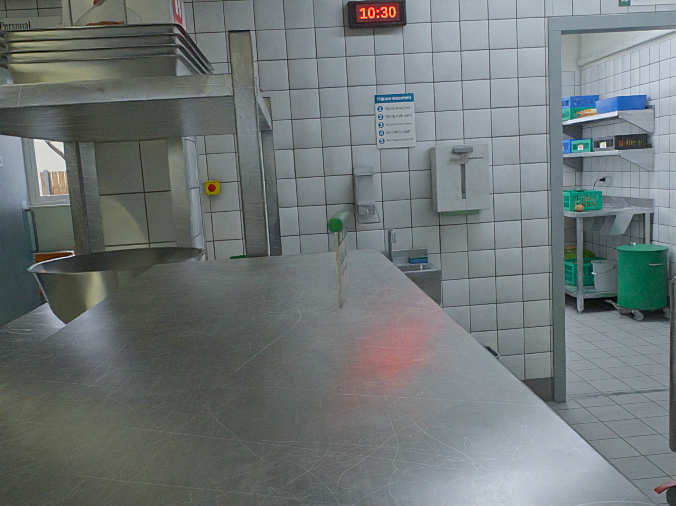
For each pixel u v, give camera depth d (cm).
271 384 37.5
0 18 311.5
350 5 319.2
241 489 25.2
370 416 31.8
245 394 36.1
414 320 50.8
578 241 549.8
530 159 341.1
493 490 23.9
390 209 338.6
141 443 30.2
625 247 525.7
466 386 35.2
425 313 52.9
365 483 25.1
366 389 35.7
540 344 355.0
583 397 365.3
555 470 25.2
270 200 182.7
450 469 25.8
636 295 517.6
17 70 110.8
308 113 328.9
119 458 28.7
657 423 325.0
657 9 336.0
